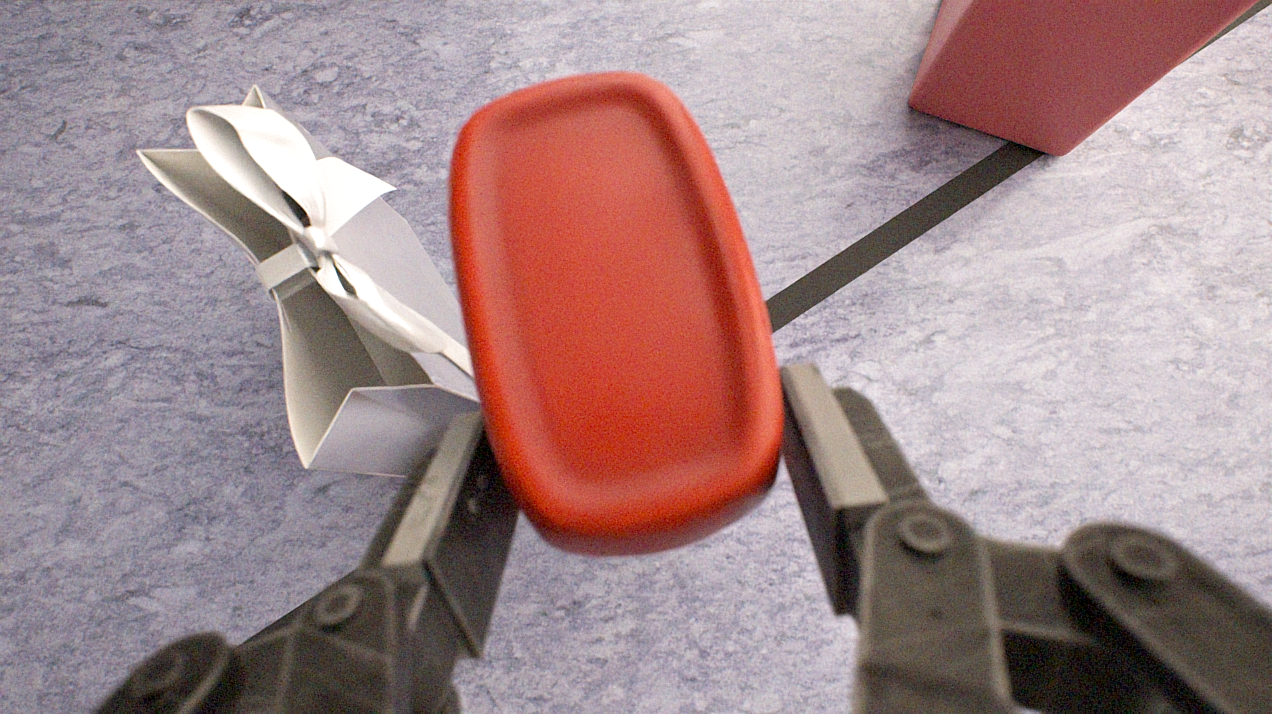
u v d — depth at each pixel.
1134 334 0.251
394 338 0.143
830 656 0.227
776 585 0.233
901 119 0.275
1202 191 0.265
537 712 0.225
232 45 0.291
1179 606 0.052
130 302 0.263
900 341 0.253
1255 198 0.263
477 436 0.097
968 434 0.244
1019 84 0.238
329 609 0.067
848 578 0.075
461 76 0.285
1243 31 0.282
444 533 0.080
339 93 0.284
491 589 0.092
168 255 0.268
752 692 0.225
